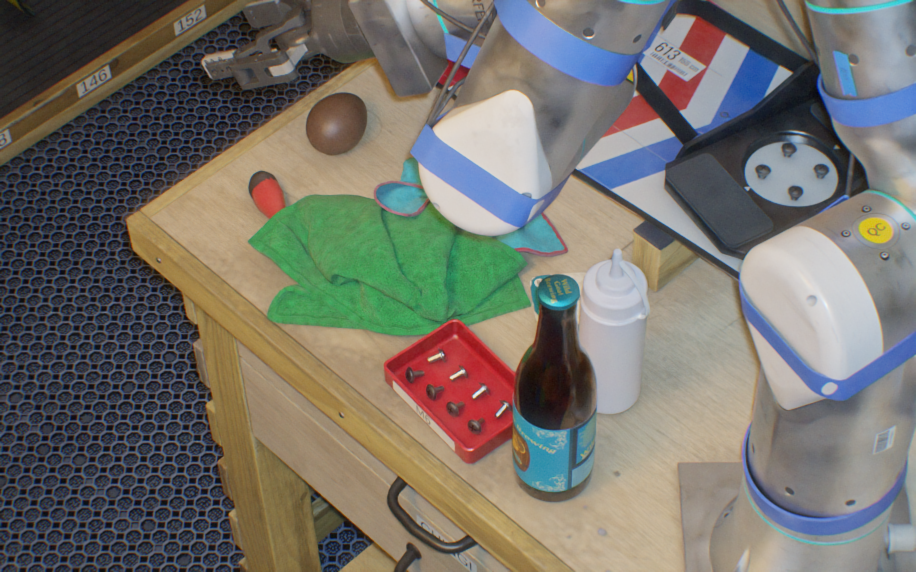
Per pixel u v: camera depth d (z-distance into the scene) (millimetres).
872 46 1241
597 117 1363
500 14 1328
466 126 1359
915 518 1643
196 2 3313
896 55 1240
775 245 1291
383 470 1876
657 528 1644
